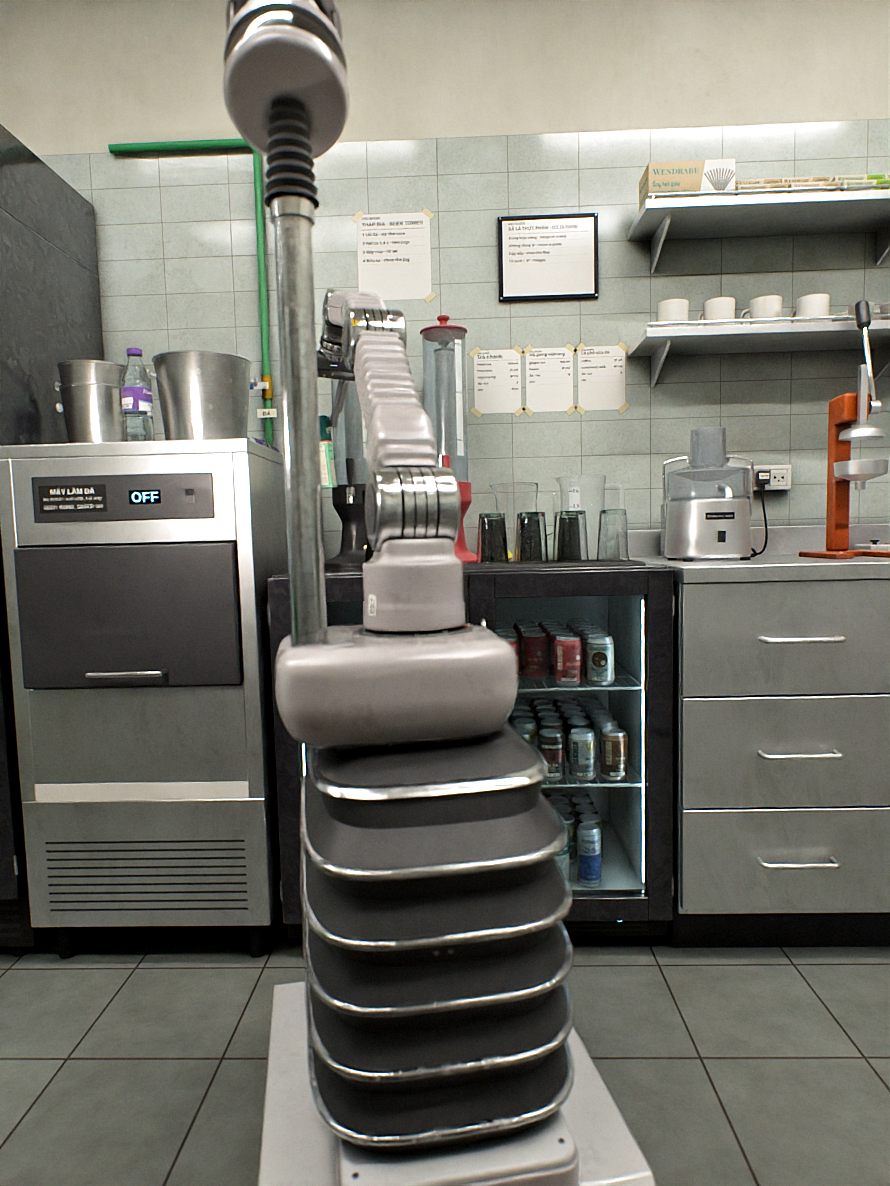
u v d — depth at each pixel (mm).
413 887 897
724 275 2130
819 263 2119
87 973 1719
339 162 2136
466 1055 913
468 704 981
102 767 1694
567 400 2174
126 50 2128
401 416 1145
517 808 954
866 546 2061
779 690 1629
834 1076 1339
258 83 935
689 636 1625
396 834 915
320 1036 957
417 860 897
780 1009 1529
